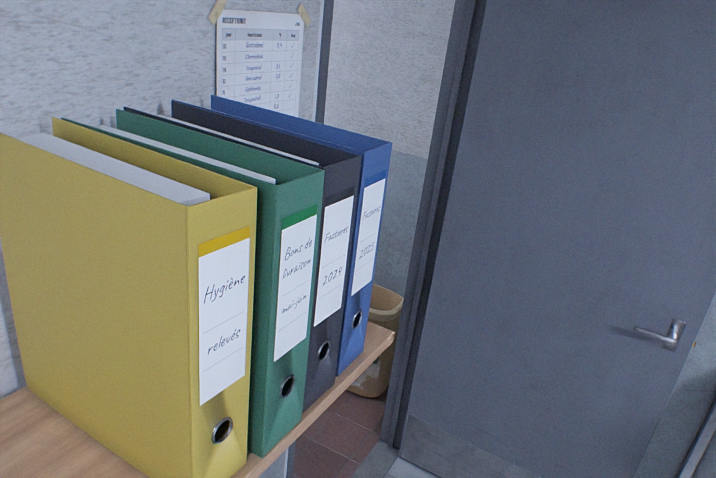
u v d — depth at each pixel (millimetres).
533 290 1941
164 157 512
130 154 533
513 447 2199
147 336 489
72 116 629
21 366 665
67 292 531
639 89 1591
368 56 2585
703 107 1531
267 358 562
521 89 1740
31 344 607
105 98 661
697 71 1508
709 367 1937
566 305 1904
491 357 2109
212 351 492
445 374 2235
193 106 709
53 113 605
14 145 500
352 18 2558
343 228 629
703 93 1519
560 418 2060
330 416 2689
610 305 1835
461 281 2060
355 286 722
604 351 1897
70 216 488
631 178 1679
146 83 708
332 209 593
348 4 2544
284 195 496
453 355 2187
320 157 637
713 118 1528
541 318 1962
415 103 2559
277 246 511
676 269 1705
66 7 574
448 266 2065
